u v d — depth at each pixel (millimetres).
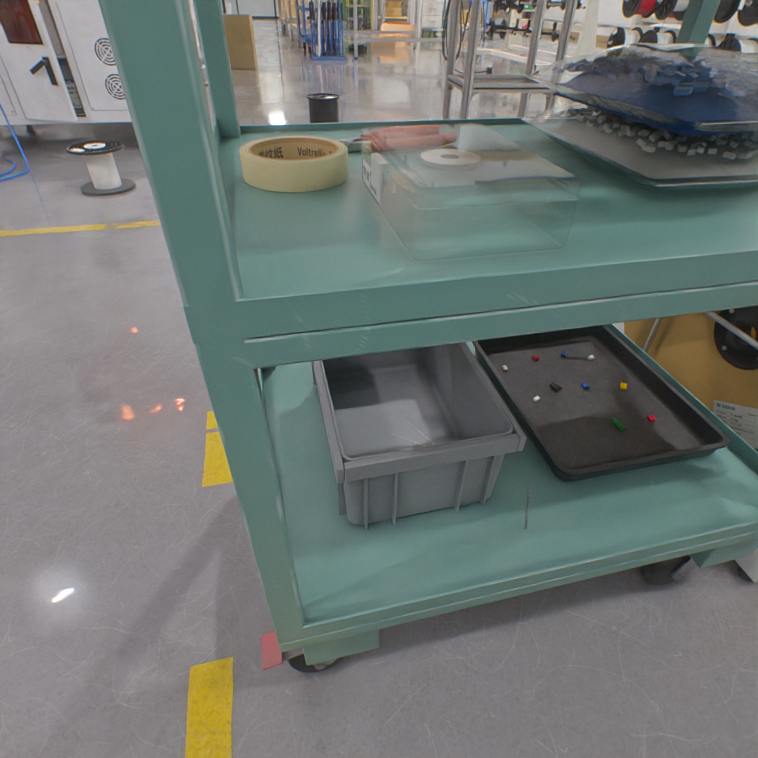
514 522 553
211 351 235
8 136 2667
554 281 258
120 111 2370
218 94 524
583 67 497
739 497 587
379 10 10637
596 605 671
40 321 1210
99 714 560
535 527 548
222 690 581
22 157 2350
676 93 393
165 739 542
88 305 1275
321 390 545
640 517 562
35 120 2314
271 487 307
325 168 406
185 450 881
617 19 8855
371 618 456
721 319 696
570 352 815
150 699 572
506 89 2513
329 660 570
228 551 725
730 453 644
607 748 543
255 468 293
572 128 546
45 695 573
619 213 383
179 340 1156
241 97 3770
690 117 387
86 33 2163
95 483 819
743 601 680
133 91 165
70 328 1187
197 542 736
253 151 435
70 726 550
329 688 585
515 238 340
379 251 318
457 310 255
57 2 2079
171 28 157
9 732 544
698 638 639
